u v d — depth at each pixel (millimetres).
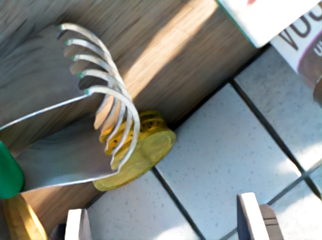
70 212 243
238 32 426
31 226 469
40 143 401
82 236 230
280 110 475
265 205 240
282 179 478
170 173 525
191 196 517
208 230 512
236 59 469
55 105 284
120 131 448
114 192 554
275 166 480
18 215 445
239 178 495
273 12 261
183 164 518
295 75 466
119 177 492
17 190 382
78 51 333
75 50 330
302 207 472
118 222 554
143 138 447
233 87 492
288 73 468
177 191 523
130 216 547
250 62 486
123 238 553
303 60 358
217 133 501
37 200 491
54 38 291
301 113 466
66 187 503
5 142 376
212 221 510
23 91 290
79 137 406
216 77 479
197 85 473
